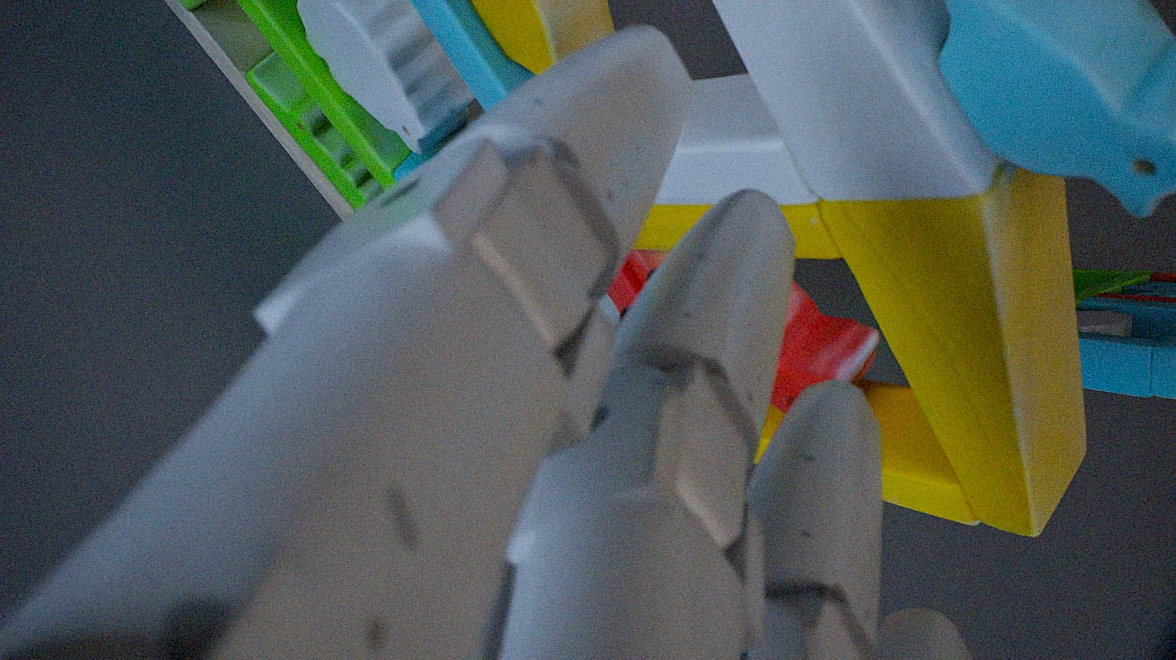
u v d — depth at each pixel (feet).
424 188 0.167
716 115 0.474
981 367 0.436
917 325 0.443
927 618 0.301
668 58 0.264
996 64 0.337
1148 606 2.086
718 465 0.217
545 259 0.177
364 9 0.610
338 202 0.849
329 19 0.628
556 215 0.193
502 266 0.169
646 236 0.545
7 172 0.718
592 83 0.222
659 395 0.205
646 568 0.167
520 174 0.187
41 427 0.747
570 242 0.194
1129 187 0.338
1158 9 1.851
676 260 0.273
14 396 0.734
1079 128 0.334
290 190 0.850
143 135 0.773
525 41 0.510
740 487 0.225
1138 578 2.040
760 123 0.441
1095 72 0.319
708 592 0.175
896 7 0.346
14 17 0.711
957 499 0.530
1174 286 1.465
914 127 0.359
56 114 0.734
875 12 0.341
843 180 0.406
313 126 0.786
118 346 0.776
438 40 0.538
